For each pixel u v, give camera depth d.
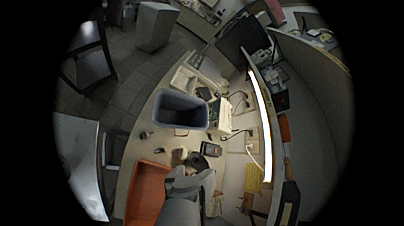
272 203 0.071
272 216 0.051
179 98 0.279
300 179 0.123
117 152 0.538
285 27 0.332
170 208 0.056
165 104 0.303
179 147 0.339
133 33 0.897
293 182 0.118
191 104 0.325
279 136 0.137
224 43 0.539
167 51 1.407
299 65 0.203
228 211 0.268
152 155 0.256
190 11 1.604
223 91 0.728
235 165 0.431
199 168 0.271
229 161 0.481
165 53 1.359
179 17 1.814
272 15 0.313
